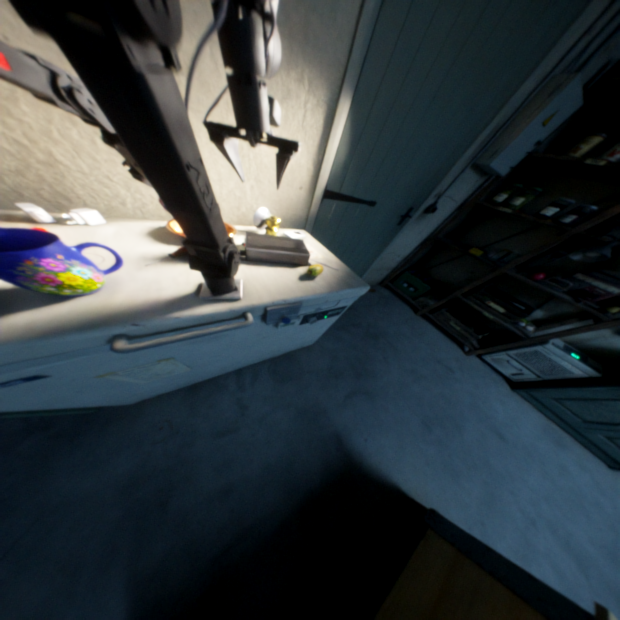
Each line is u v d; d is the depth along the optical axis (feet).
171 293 1.123
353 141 2.099
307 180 2.299
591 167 2.868
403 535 2.205
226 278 1.064
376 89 1.757
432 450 3.023
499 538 2.402
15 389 1.034
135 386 1.814
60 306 0.885
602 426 3.494
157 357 1.402
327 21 1.303
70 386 1.266
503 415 3.922
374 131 2.091
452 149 2.757
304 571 1.843
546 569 2.291
